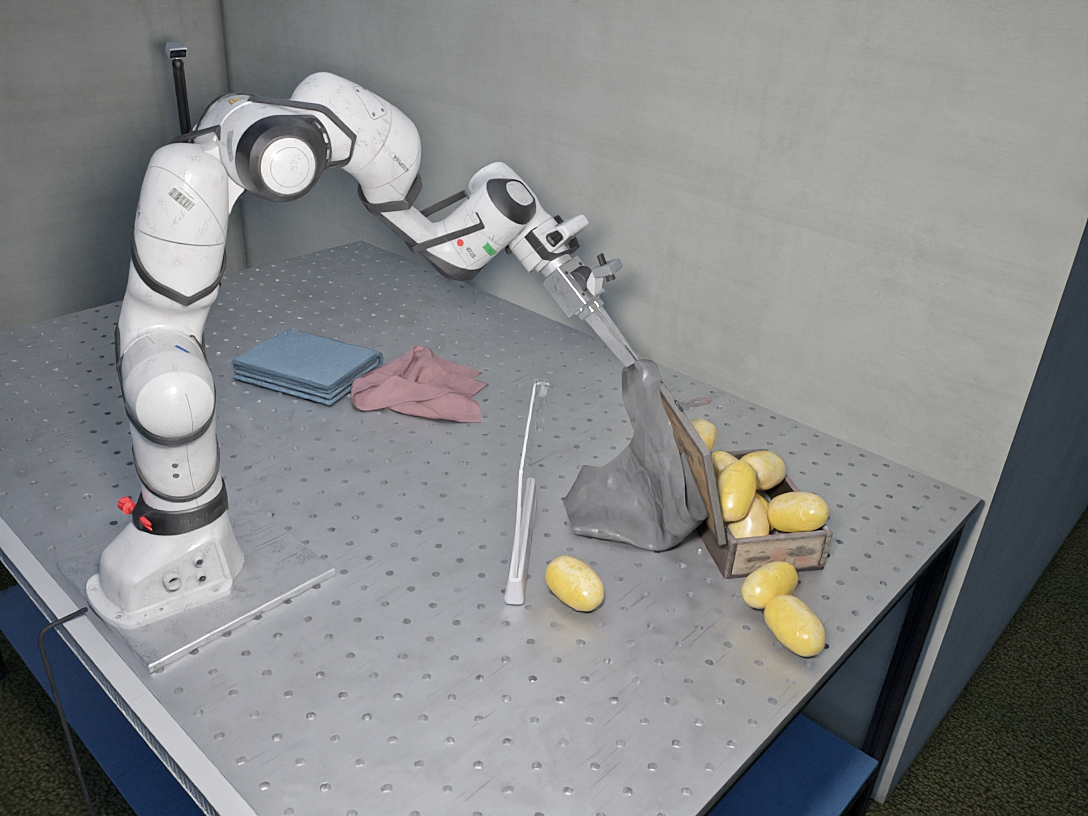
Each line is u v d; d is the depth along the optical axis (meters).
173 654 1.202
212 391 1.145
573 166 2.170
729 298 1.984
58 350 2.001
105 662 1.201
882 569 1.467
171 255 1.095
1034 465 1.968
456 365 2.034
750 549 1.404
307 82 1.146
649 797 1.060
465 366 2.038
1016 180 1.509
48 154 2.769
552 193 2.244
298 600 1.328
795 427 1.880
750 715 1.180
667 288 2.093
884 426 1.825
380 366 1.990
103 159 2.899
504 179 1.390
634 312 2.185
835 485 1.683
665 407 1.467
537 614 1.331
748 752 1.126
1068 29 1.386
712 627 1.325
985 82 1.493
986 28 1.465
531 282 2.397
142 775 1.829
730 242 1.937
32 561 1.373
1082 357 1.934
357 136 1.166
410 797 1.043
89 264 2.989
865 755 1.976
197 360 1.152
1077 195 1.452
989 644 2.564
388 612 1.317
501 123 2.287
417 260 2.702
